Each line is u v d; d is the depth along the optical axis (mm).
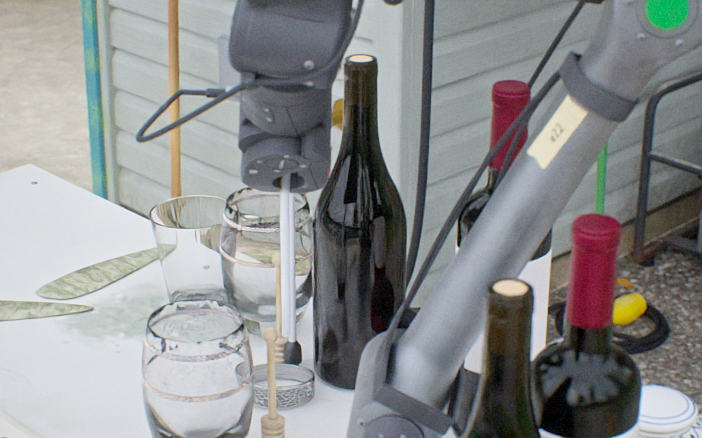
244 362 1172
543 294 1190
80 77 4959
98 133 3673
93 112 3663
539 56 3224
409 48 2889
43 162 4265
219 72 3159
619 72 943
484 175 3194
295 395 1309
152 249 1599
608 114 959
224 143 3371
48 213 1696
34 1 5813
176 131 3291
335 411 1308
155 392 1166
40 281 1537
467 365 1210
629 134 3545
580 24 3277
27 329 1441
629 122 3530
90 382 1350
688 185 3813
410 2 2853
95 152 3707
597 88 952
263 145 1102
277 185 1179
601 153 2925
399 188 2991
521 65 3184
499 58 3109
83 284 1522
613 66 943
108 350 1405
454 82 3048
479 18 3025
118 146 3681
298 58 961
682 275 3609
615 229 901
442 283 1041
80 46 5273
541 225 1004
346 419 1295
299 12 952
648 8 917
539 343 1206
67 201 1728
